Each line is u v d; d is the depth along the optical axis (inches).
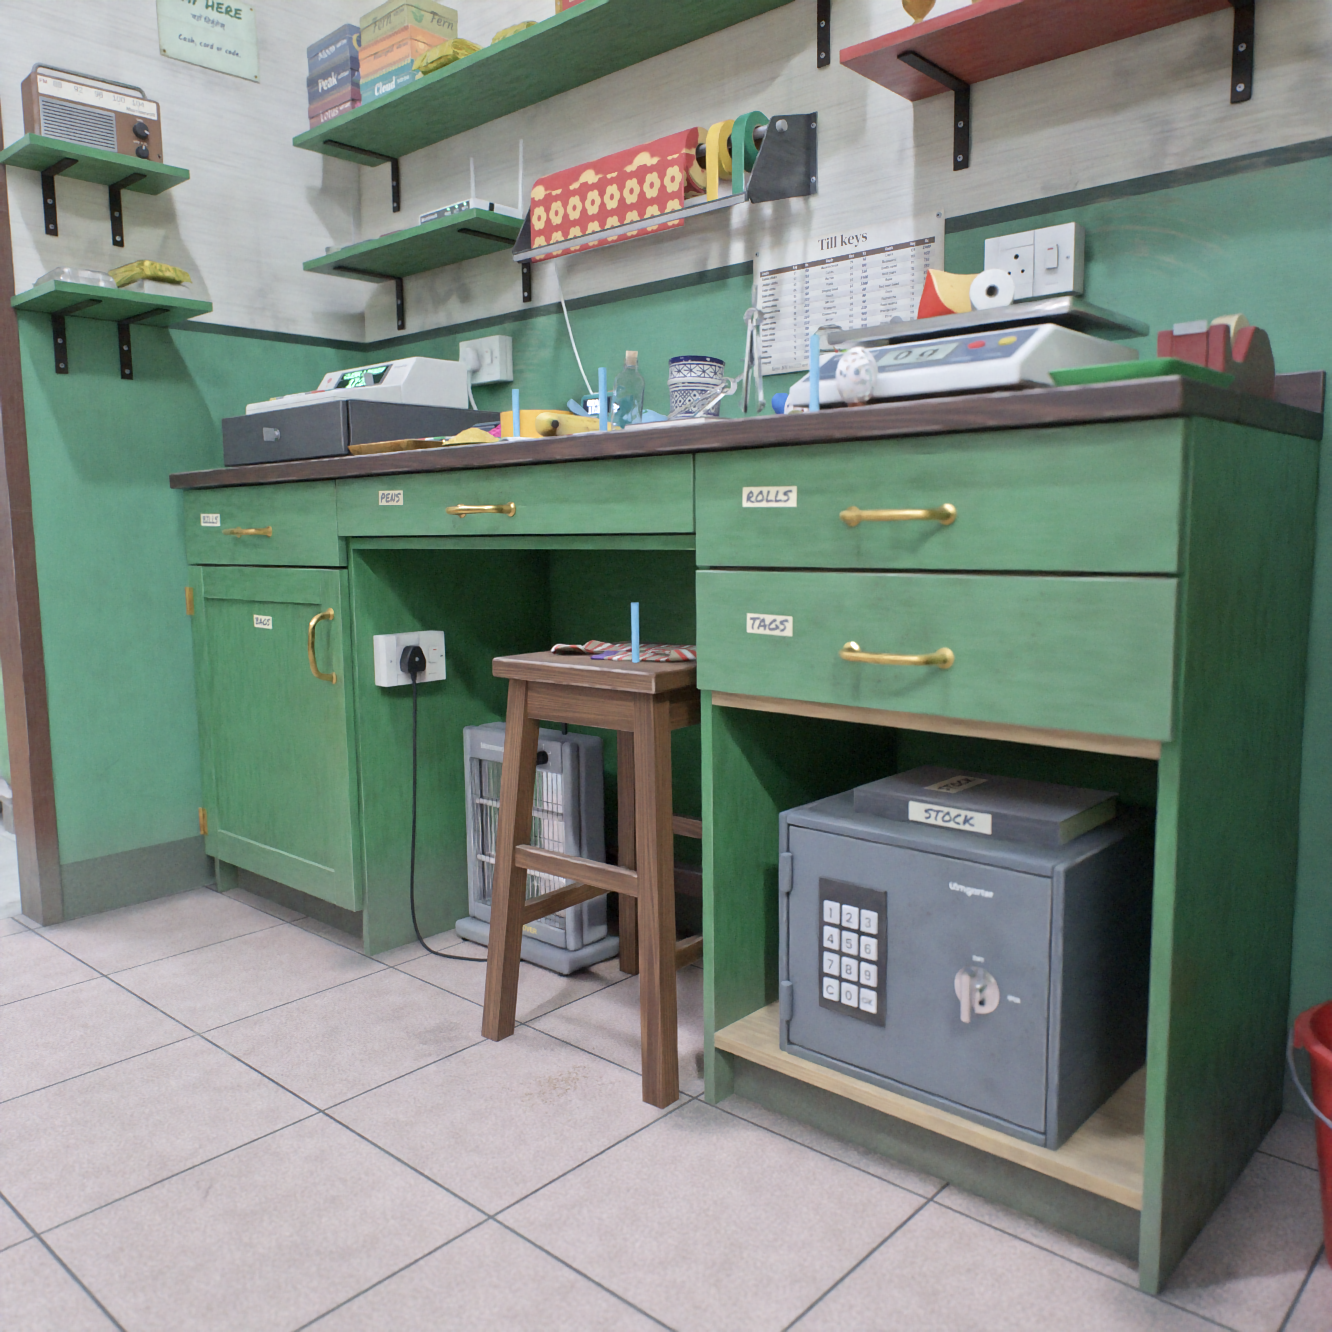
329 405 73.35
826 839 51.46
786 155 66.58
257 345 94.08
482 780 79.98
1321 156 50.71
